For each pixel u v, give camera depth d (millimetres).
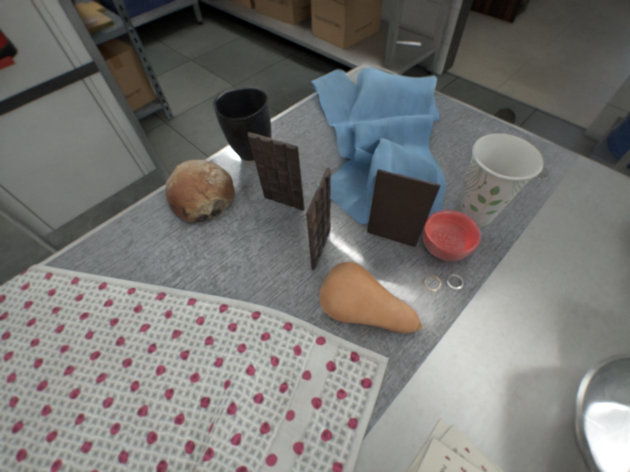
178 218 485
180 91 2218
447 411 330
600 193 485
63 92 1156
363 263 430
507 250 433
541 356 357
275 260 437
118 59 1693
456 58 2331
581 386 289
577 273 412
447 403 335
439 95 636
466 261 426
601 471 293
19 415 338
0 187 1181
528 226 455
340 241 451
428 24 2059
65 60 1107
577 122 1885
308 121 604
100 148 1363
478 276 413
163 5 2585
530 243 440
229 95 494
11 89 1047
